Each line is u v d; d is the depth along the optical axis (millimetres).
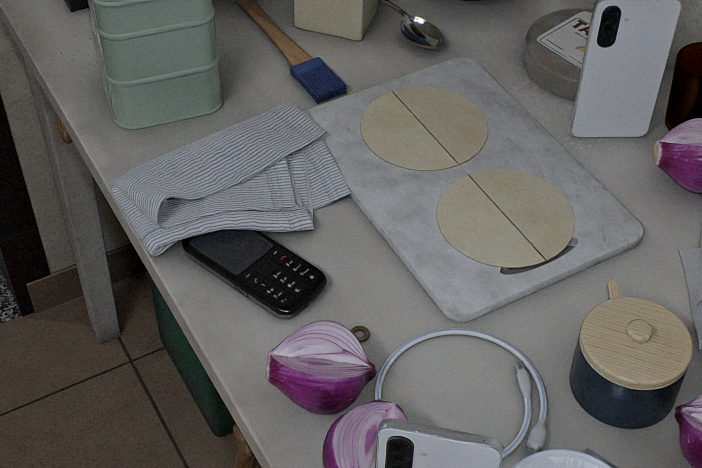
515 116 1113
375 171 1056
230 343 927
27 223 1787
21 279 1860
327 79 1151
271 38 1206
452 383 901
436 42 1203
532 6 1261
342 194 1039
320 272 963
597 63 1040
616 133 1104
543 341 932
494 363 915
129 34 1030
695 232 1020
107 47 1041
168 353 1859
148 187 997
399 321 945
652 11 999
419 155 1069
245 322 943
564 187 1043
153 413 1785
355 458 799
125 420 1776
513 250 985
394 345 927
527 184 1043
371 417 820
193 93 1103
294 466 847
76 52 1195
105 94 1147
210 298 961
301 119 1090
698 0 1128
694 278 980
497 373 909
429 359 918
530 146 1082
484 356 920
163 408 1792
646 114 1087
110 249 1924
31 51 1196
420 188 1041
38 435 1755
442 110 1115
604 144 1102
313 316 948
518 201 1027
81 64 1181
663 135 1112
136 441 1749
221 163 1041
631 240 997
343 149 1077
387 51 1201
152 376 1836
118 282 1975
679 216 1034
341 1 1183
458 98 1128
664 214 1035
